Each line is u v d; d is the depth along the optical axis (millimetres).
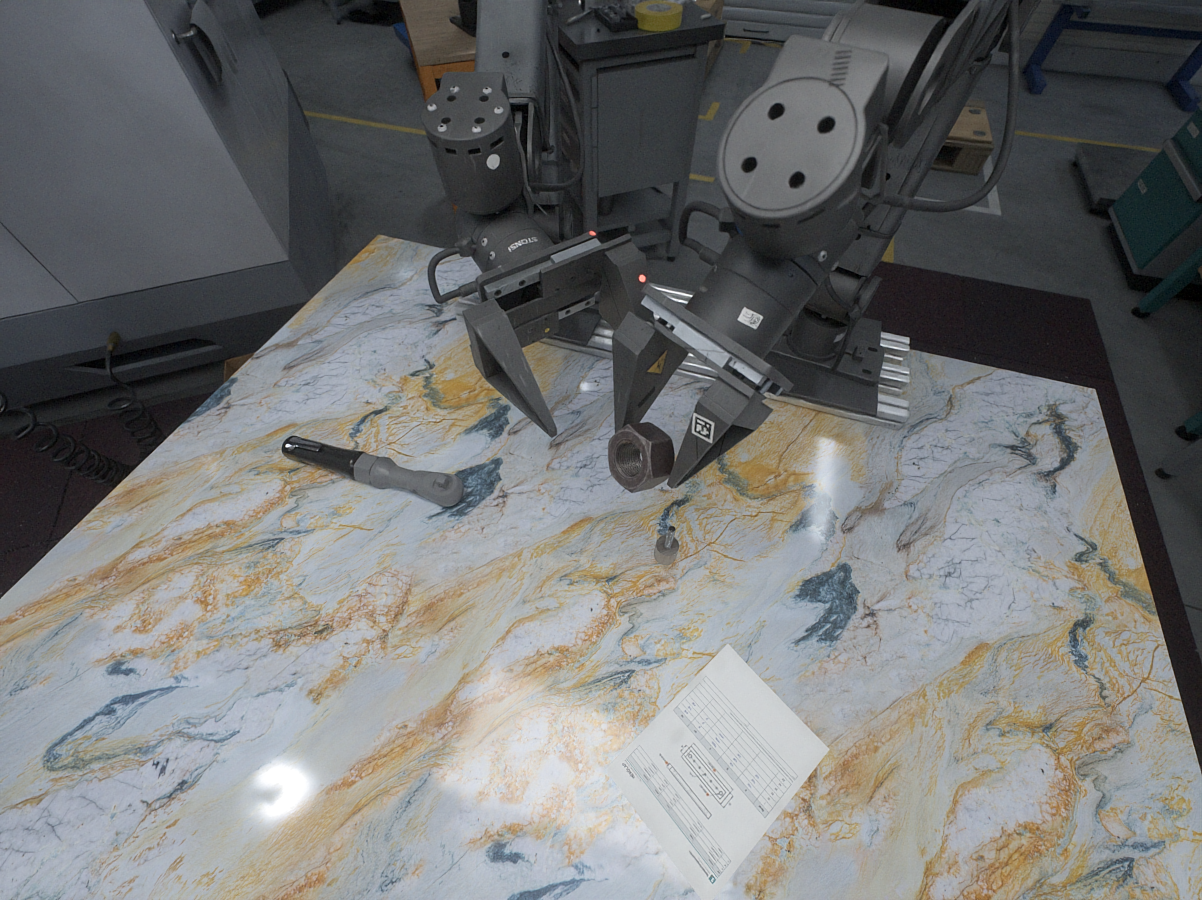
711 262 339
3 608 543
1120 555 561
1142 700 478
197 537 589
